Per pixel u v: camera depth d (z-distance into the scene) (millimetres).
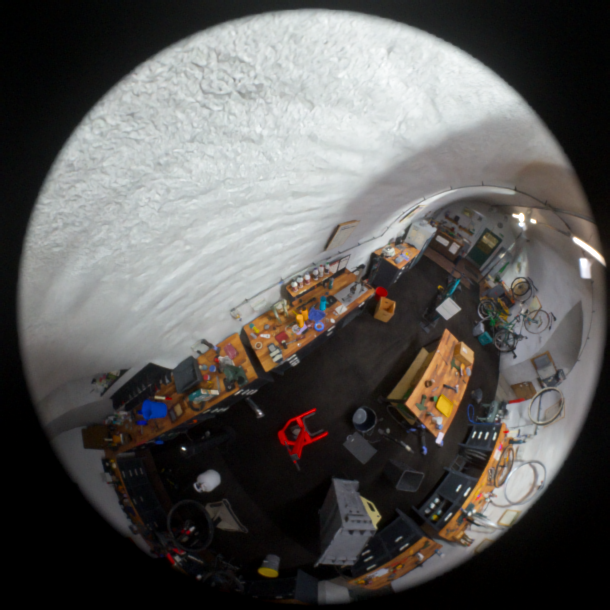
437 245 4261
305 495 911
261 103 78
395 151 305
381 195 855
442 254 4268
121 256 163
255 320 1738
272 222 622
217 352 1438
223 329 1517
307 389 1933
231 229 486
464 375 1095
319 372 2090
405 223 2538
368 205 978
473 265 4153
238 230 525
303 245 1183
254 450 1327
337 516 442
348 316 2445
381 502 702
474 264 4113
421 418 939
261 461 1229
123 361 509
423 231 2531
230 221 435
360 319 2648
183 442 1165
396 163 396
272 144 194
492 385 1346
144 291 365
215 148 136
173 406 960
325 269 1620
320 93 76
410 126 151
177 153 92
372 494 831
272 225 653
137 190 88
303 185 431
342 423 1601
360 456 1263
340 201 725
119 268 180
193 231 347
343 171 412
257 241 720
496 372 1472
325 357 2236
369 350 2267
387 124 164
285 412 1720
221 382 1252
